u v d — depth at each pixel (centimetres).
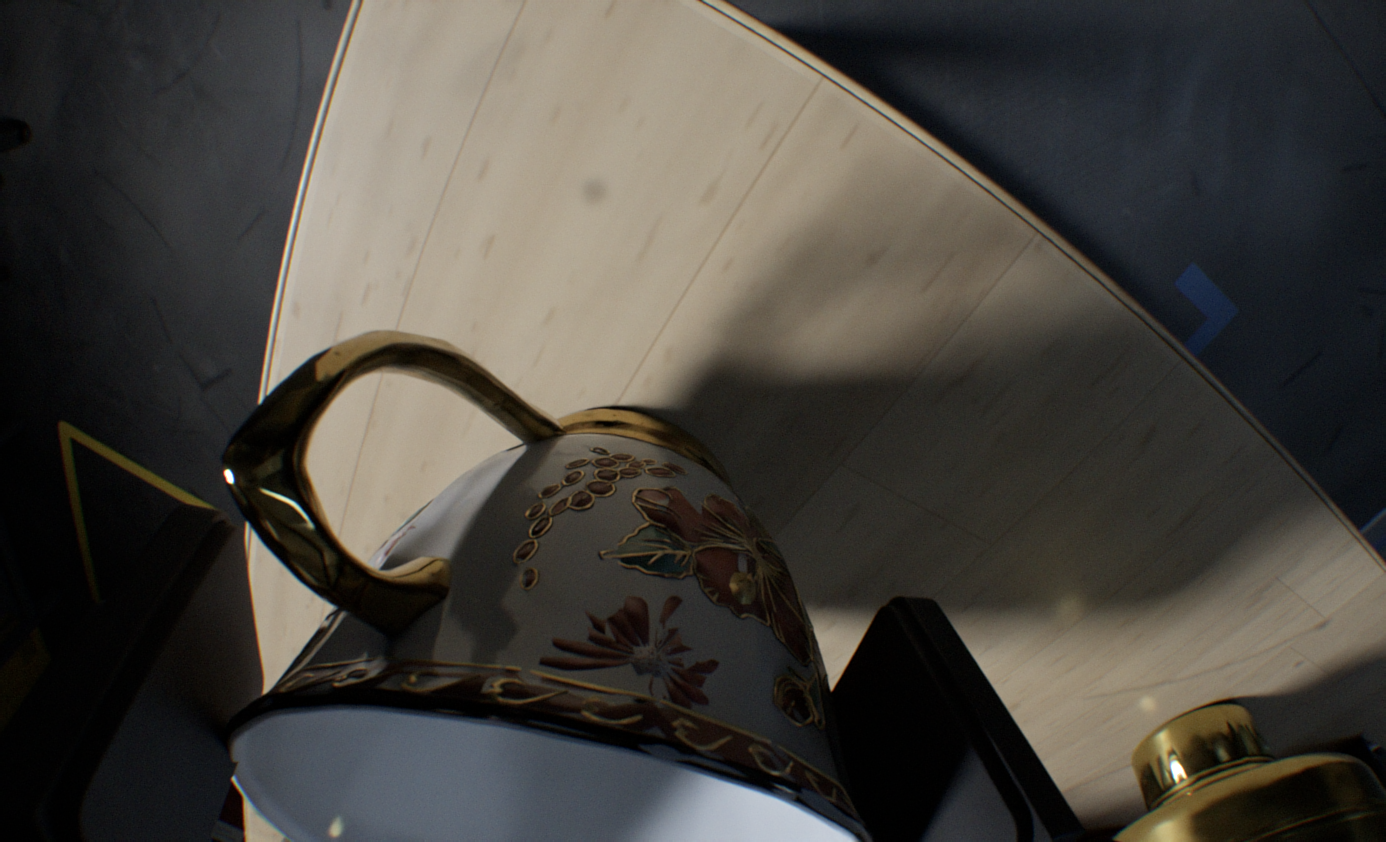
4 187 93.6
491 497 8.1
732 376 11.7
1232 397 11.2
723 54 8.7
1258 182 83.6
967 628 15.3
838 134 9.2
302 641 17.7
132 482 137.1
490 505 7.9
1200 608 14.8
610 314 11.1
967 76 81.2
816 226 10.1
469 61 8.8
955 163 9.3
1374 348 96.9
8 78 81.5
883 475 12.7
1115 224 90.7
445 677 5.3
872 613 15.1
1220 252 91.0
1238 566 13.8
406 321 11.4
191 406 122.1
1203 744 16.4
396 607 5.9
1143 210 88.9
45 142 88.9
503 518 7.7
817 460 12.6
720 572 7.8
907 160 9.3
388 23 8.5
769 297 10.8
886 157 9.4
